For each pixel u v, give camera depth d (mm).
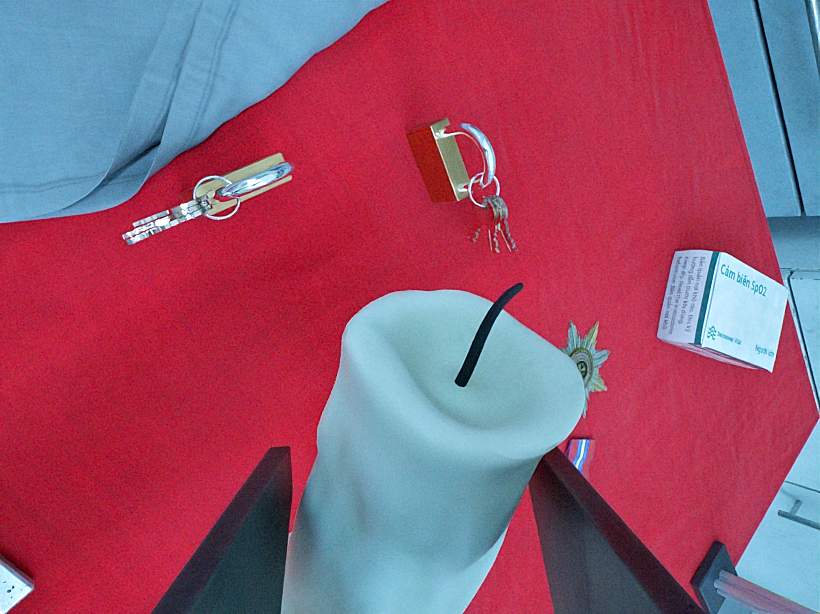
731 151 596
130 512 298
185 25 290
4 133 254
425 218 387
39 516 275
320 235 345
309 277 343
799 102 725
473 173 407
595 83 470
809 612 561
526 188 437
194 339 309
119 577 298
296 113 330
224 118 295
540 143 441
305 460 352
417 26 371
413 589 110
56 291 272
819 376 868
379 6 354
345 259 356
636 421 541
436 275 396
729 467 649
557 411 98
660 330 545
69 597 285
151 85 272
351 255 358
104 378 286
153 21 283
